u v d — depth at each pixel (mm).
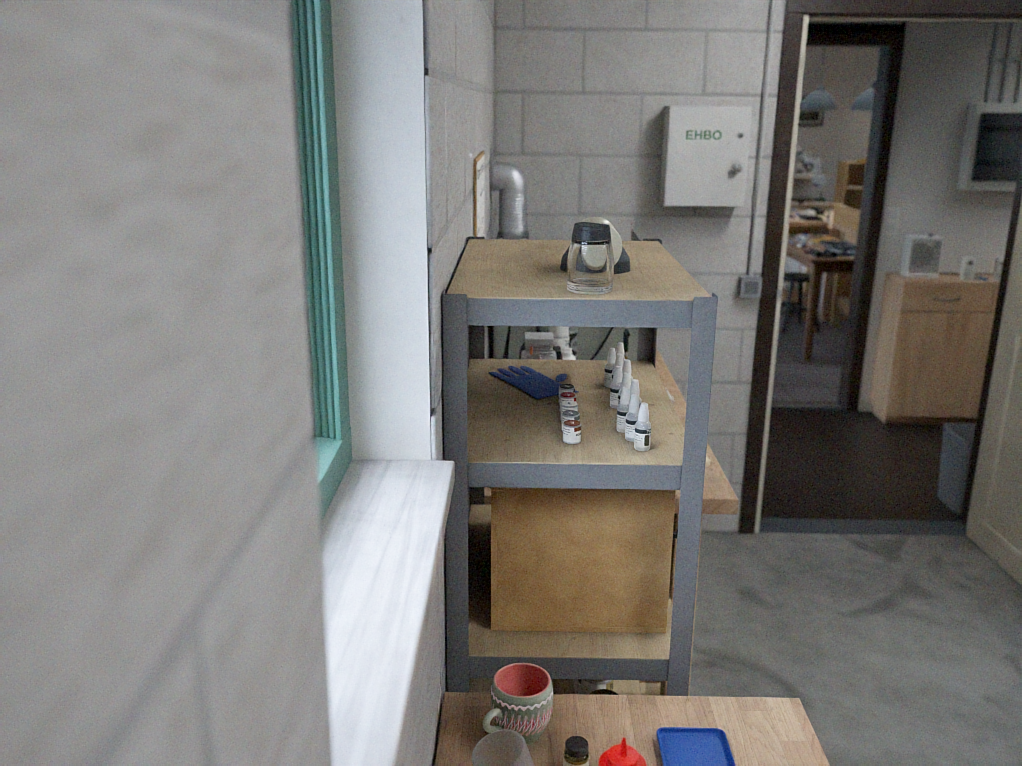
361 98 1148
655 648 1516
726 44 3372
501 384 1777
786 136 3450
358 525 1089
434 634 1288
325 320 1169
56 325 237
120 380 275
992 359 3816
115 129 269
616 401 1636
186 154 326
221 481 369
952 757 2593
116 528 273
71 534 246
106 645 268
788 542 3862
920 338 5121
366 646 847
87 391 254
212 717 363
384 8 1117
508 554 1520
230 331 378
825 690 2885
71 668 247
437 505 1145
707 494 2119
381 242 1201
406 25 1122
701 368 1341
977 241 5235
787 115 3428
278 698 455
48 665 235
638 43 3375
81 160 249
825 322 7805
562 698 1419
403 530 1077
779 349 6925
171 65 311
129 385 281
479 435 1503
